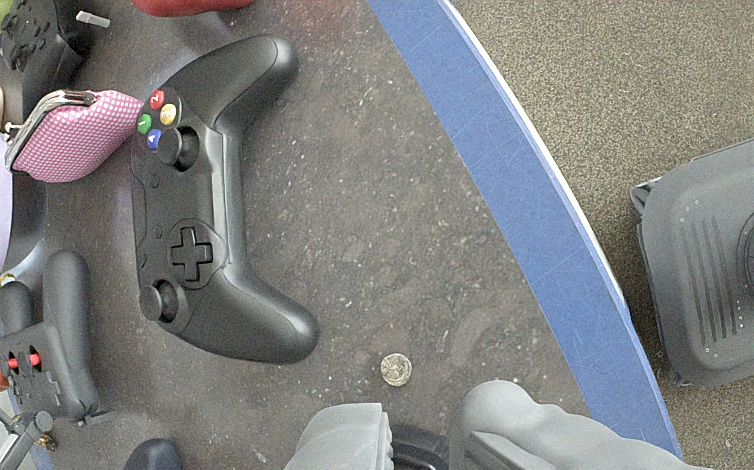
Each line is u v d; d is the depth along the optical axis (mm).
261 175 251
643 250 842
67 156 274
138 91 299
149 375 296
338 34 230
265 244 250
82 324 302
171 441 281
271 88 226
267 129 249
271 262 248
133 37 305
